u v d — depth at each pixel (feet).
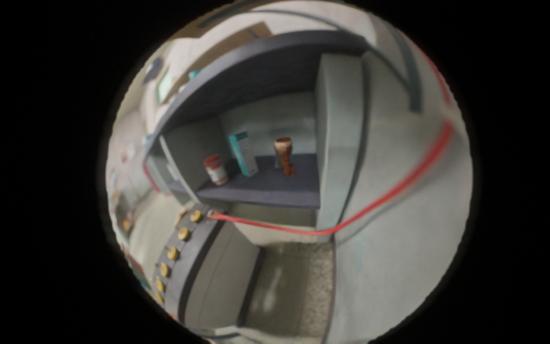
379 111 0.443
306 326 0.524
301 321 0.629
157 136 0.866
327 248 1.706
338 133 0.665
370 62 0.306
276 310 0.837
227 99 1.168
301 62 0.509
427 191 0.173
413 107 0.172
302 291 1.117
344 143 0.697
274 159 2.520
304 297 1.019
